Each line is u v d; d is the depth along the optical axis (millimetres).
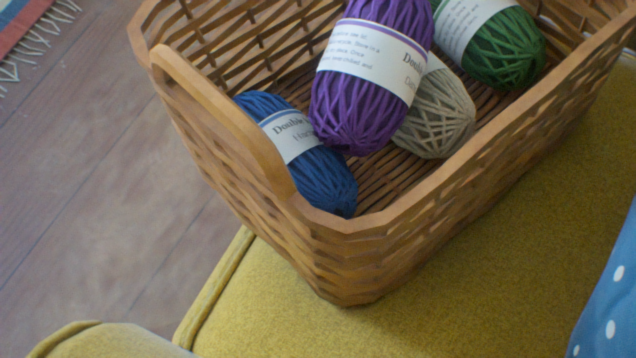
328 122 650
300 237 618
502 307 689
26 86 1358
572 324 682
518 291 696
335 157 681
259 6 718
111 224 1242
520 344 674
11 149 1304
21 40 1402
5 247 1227
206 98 550
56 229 1239
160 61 570
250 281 715
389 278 665
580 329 572
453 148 720
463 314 686
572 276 705
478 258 712
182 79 560
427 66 710
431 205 597
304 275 691
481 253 714
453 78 714
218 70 722
